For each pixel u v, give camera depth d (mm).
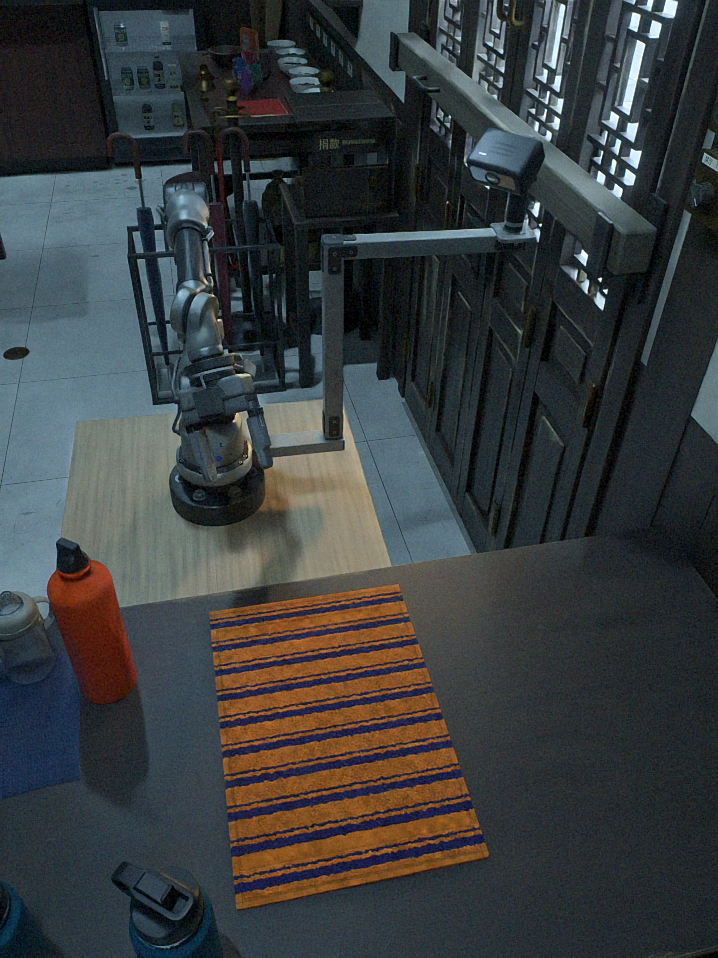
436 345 2465
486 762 986
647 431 1365
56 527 2404
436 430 2596
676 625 1158
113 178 4615
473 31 1868
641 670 1096
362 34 2902
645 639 1137
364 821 922
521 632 1143
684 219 1196
